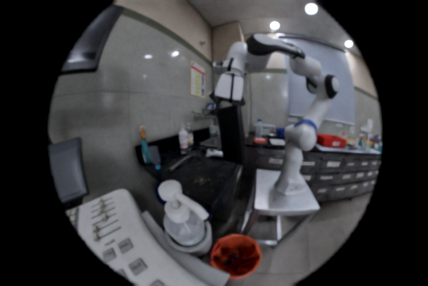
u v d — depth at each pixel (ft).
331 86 0.528
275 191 1.378
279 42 0.546
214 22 2.802
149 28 0.942
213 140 3.533
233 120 0.904
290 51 0.559
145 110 1.619
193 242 0.234
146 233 0.232
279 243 1.032
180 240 0.213
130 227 0.220
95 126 0.711
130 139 1.370
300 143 0.943
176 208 0.257
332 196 1.404
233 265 0.834
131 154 1.389
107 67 0.640
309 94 2.999
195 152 2.135
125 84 1.088
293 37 2.263
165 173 1.248
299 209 0.818
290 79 3.327
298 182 1.155
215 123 4.563
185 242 0.218
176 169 1.387
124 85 1.076
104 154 0.873
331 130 2.713
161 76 1.795
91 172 0.592
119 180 1.087
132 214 0.306
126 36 0.631
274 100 4.181
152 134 1.846
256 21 2.346
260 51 0.646
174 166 1.411
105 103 0.825
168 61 1.838
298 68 0.747
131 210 0.330
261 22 2.321
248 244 1.082
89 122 0.599
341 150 1.320
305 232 1.119
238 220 2.517
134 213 0.321
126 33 0.587
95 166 0.685
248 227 1.295
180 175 1.234
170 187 0.239
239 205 3.239
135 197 1.336
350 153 0.982
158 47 1.422
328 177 1.607
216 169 1.415
